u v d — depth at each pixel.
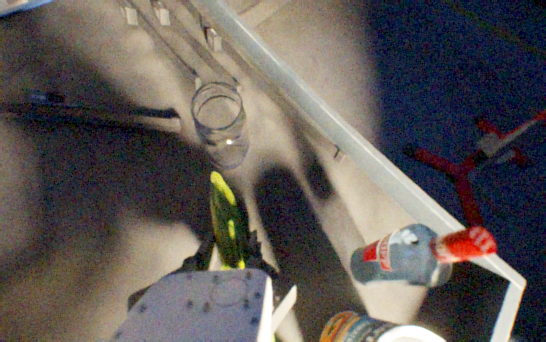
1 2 0.372
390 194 0.303
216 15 0.406
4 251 0.247
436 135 1.465
